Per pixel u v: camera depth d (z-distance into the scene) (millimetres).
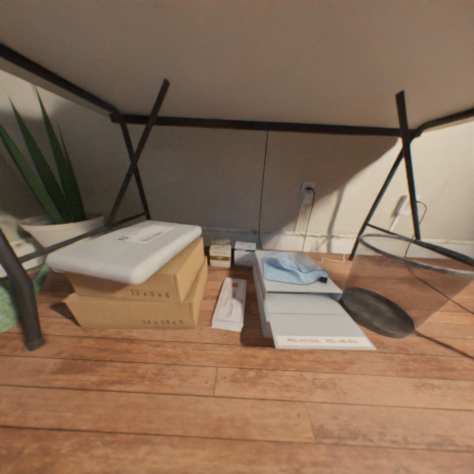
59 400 310
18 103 651
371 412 315
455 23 216
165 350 407
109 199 911
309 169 811
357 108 475
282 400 326
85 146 789
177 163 814
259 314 529
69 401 309
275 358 402
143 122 631
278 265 572
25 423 280
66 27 253
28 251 696
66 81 397
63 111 725
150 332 451
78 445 261
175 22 235
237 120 621
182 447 264
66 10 226
